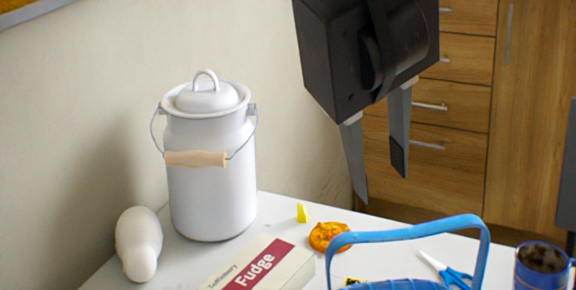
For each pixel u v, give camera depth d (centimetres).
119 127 123.5
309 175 218.5
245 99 120.0
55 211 110.3
